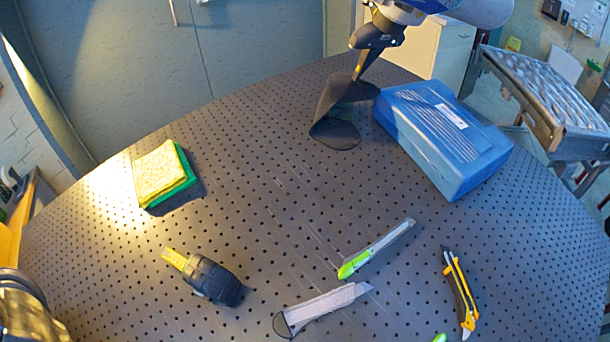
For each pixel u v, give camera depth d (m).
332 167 0.527
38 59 0.563
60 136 0.753
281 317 0.313
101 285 0.339
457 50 1.293
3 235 0.341
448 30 1.079
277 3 1.303
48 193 0.709
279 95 0.725
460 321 0.288
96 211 0.462
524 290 0.291
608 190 1.105
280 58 1.596
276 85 0.767
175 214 0.460
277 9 1.333
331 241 0.415
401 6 0.289
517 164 0.503
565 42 1.615
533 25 1.984
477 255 0.364
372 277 0.366
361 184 0.493
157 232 0.431
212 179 0.519
